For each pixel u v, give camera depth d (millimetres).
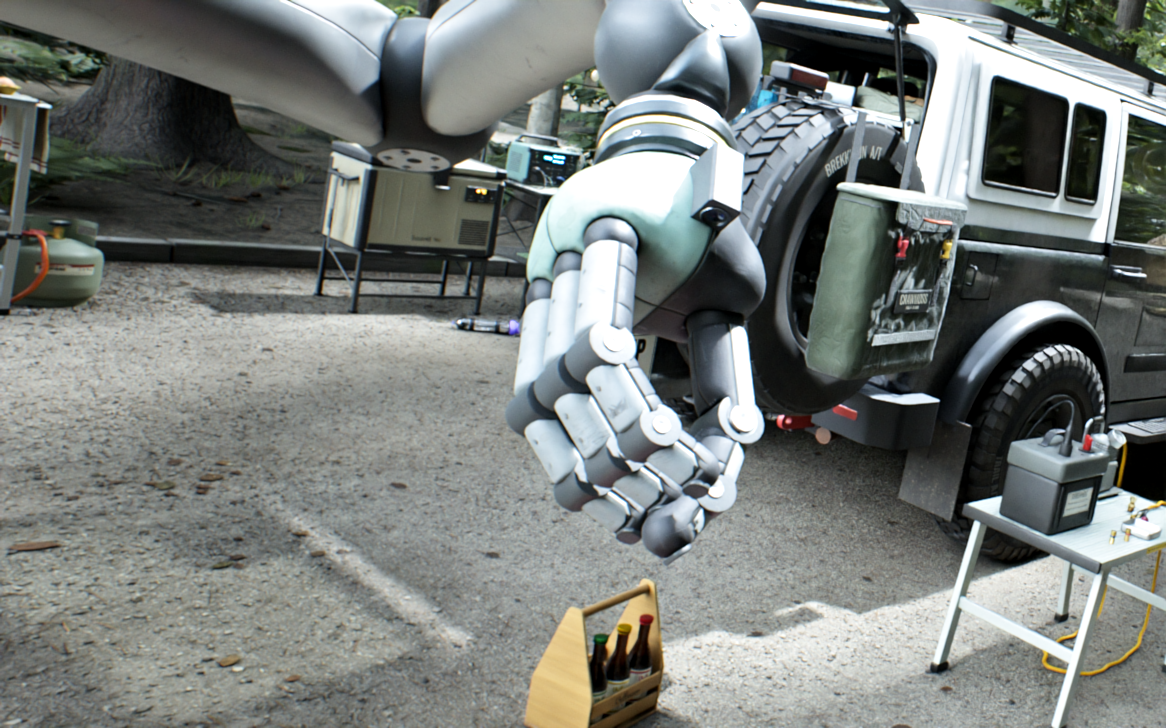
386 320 5586
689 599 3263
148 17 579
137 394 3931
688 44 510
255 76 631
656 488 415
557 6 592
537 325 438
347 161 5586
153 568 2818
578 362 398
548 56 629
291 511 3260
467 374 4983
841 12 3697
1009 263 3872
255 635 2600
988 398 3841
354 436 3947
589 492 418
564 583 3190
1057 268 4135
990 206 3766
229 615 2663
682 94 501
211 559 2903
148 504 3144
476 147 755
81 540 2908
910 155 2944
